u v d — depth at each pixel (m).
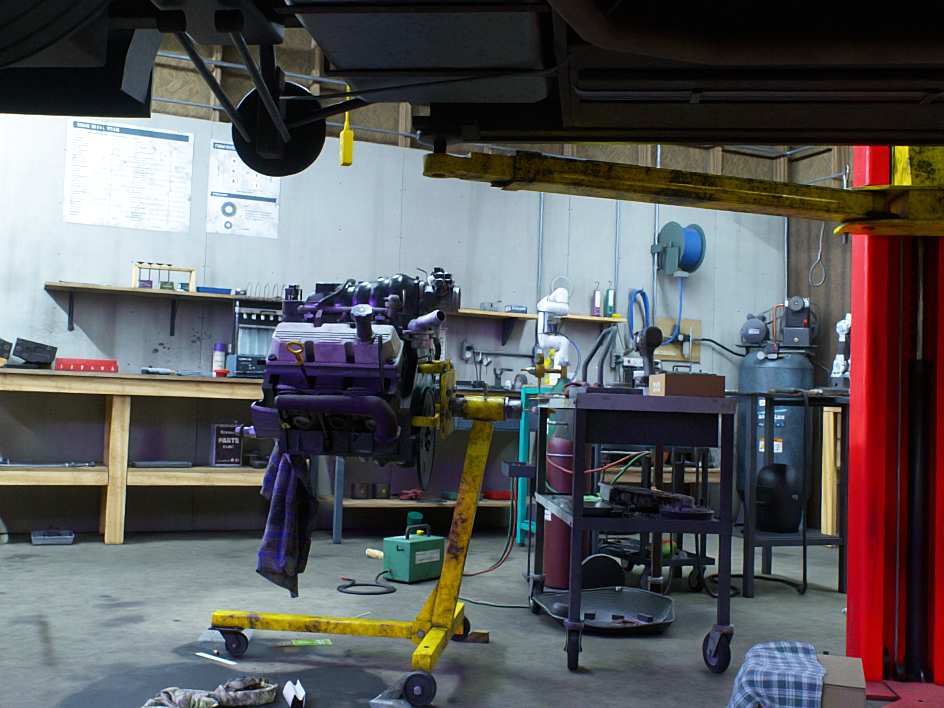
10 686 2.838
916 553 3.229
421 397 3.252
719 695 3.004
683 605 4.387
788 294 7.966
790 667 2.533
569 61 2.206
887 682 3.127
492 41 2.069
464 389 6.192
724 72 2.219
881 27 2.038
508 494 6.544
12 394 5.831
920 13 2.031
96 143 6.054
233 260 6.342
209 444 6.245
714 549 6.236
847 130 2.643
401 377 3.075
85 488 5.963
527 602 4.329
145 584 4.427
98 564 4.897
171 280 6.194
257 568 3.336
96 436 5.997
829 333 7.542
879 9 2.040
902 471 3.362
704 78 2.223
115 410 5.575
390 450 3.154
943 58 1.895
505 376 7.030
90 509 5.970
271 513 3.353
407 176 6.807
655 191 2.842
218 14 2.258
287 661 3.216
